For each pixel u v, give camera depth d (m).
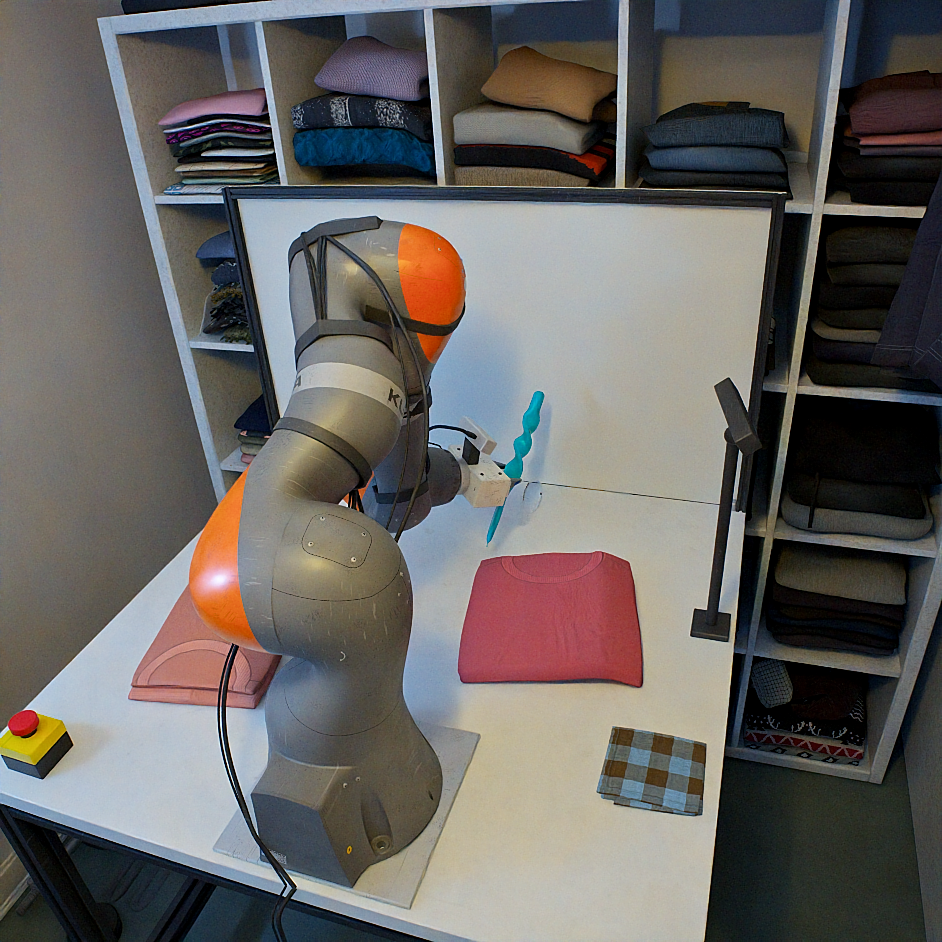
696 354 1.484
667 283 1.434
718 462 1.583
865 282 1.479
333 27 1.794
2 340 1.764
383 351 0.976
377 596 0.842
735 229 1.350
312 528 0.844
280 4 1.503
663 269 1.423
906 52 1.624
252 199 1.601
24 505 1.875
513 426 1.686
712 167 1.441
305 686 0.928
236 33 2.027
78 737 1.207
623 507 1.642
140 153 1.760
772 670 2.082
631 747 1.131
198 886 1.703
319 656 0.857
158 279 2.230
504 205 1.452
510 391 1.646
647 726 1.166
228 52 2.059
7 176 1.720
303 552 0.826
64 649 2.044
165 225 1.864
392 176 1.809
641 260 1.427
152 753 1.175
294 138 1.658
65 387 1.956
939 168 1.319
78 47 1.855
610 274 1.457
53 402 1.925
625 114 1.431
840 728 2.031
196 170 1.759
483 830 1.039
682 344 1.483
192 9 1.557
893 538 1.729
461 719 1.199
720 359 1.475
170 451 2.368
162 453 2.334
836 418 1.856
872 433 1.808
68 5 1.808
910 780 2.028
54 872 1.279
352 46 1.641
